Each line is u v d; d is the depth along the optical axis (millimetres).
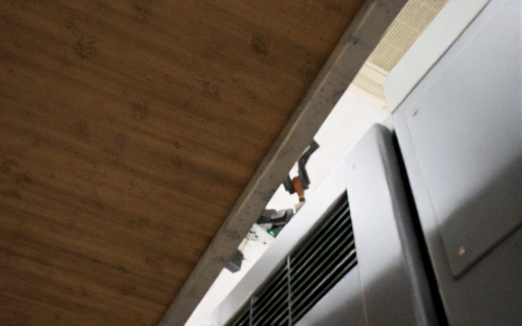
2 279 728
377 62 3130
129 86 552
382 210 559
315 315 591
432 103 553
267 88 551
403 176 711
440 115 532
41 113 573
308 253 668
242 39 520
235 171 614
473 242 424
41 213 657
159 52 529
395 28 3012
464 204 451
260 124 576
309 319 598
